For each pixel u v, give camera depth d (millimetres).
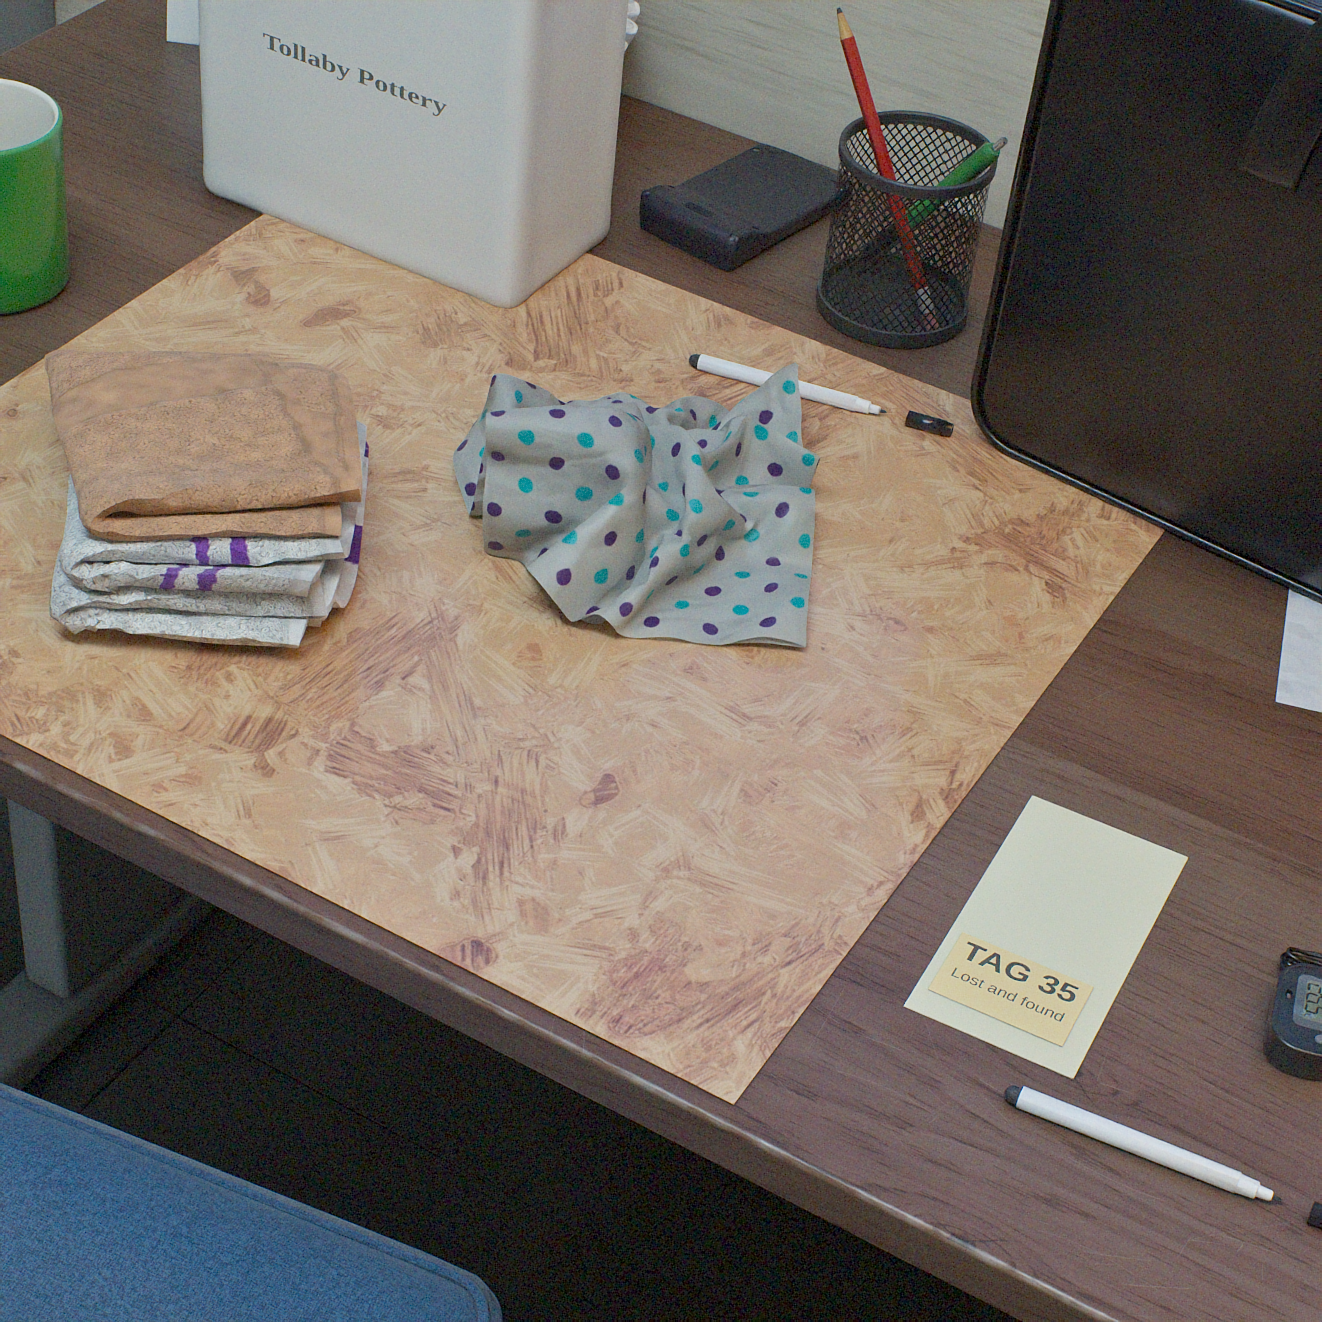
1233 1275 893
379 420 1240
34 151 1231
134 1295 1171
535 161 1282
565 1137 1843
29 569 1129
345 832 1020
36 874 1769
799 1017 968
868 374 1311
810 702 1108
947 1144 926
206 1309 1168
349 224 1350
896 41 1413
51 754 1040
